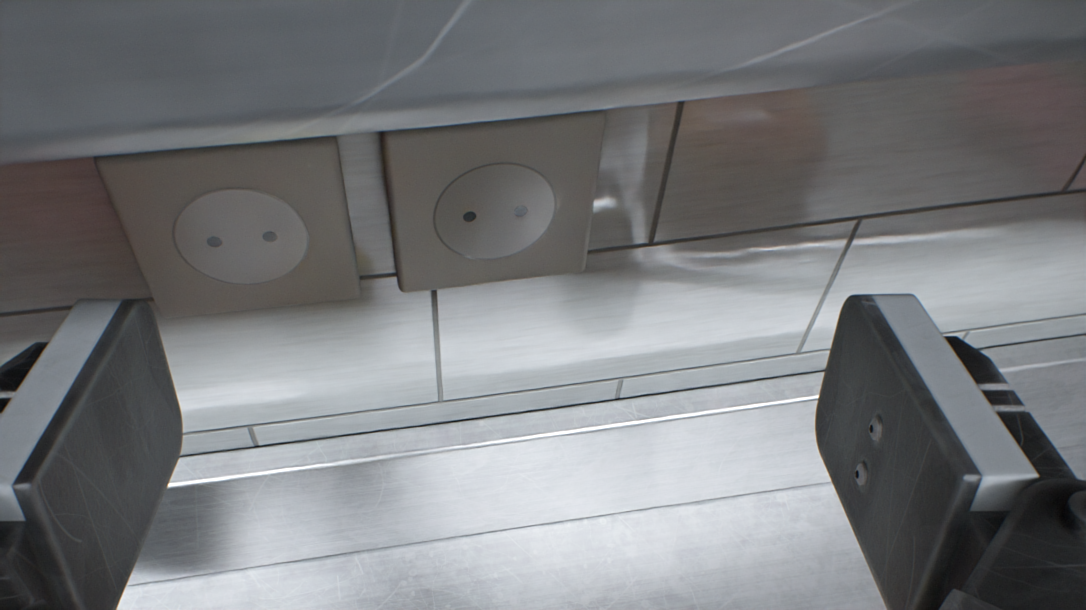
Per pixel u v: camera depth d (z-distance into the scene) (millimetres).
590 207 402
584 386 530
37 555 92
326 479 507
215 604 564
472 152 366
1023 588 76
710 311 494
